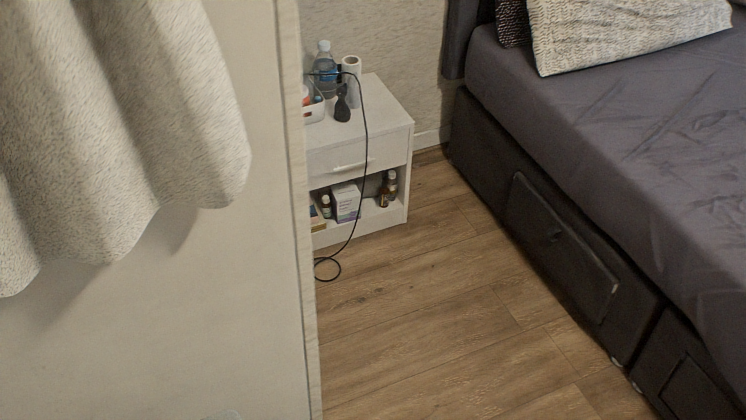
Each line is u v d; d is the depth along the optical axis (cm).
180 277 74.3
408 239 213.6
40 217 59.2
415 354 182.2
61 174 53.0
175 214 67.9
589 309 181.5
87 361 76.8
